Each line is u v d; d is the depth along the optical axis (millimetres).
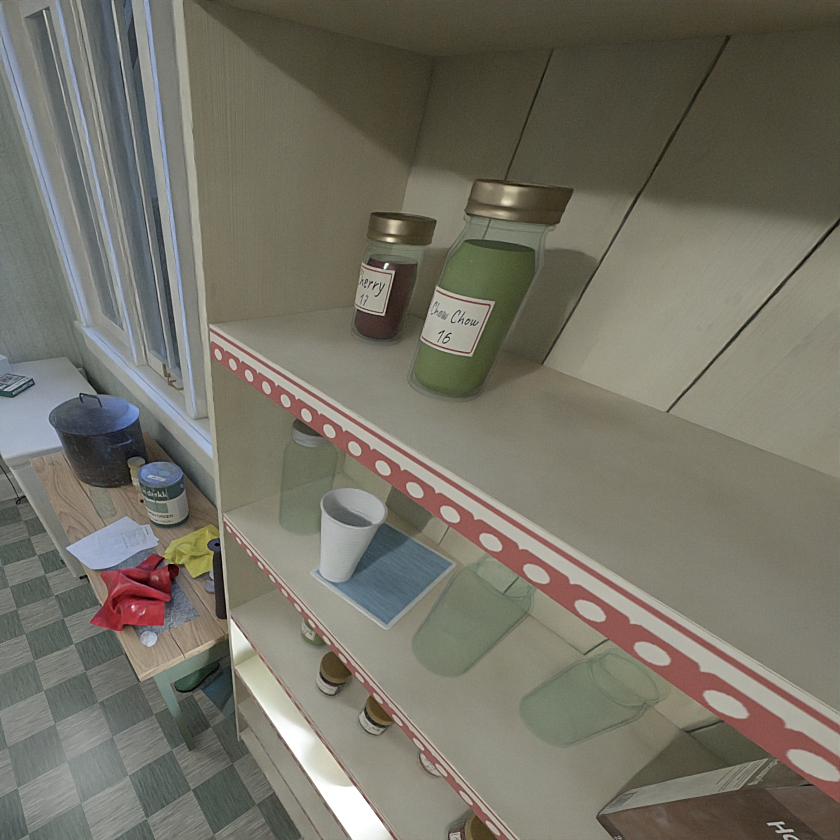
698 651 192
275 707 1088
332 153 394
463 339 300
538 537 234
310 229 433
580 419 335
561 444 302
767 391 306
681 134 288
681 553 224
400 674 485
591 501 253
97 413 1399
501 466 275
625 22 251
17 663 2013
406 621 541
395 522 683
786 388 298
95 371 2335
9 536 2615
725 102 268
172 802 1640
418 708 457
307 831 1478
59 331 2358
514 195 240
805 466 304
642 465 289
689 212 300
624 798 386
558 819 389
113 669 2024
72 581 2394
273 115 349
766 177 267
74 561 2250
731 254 292
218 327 435
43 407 1966
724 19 232
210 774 1721
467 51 354
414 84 392
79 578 2413
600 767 425
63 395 2065
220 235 390
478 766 418
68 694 1921
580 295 373
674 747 445
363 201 443
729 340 311
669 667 205
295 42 325
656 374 353
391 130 409
